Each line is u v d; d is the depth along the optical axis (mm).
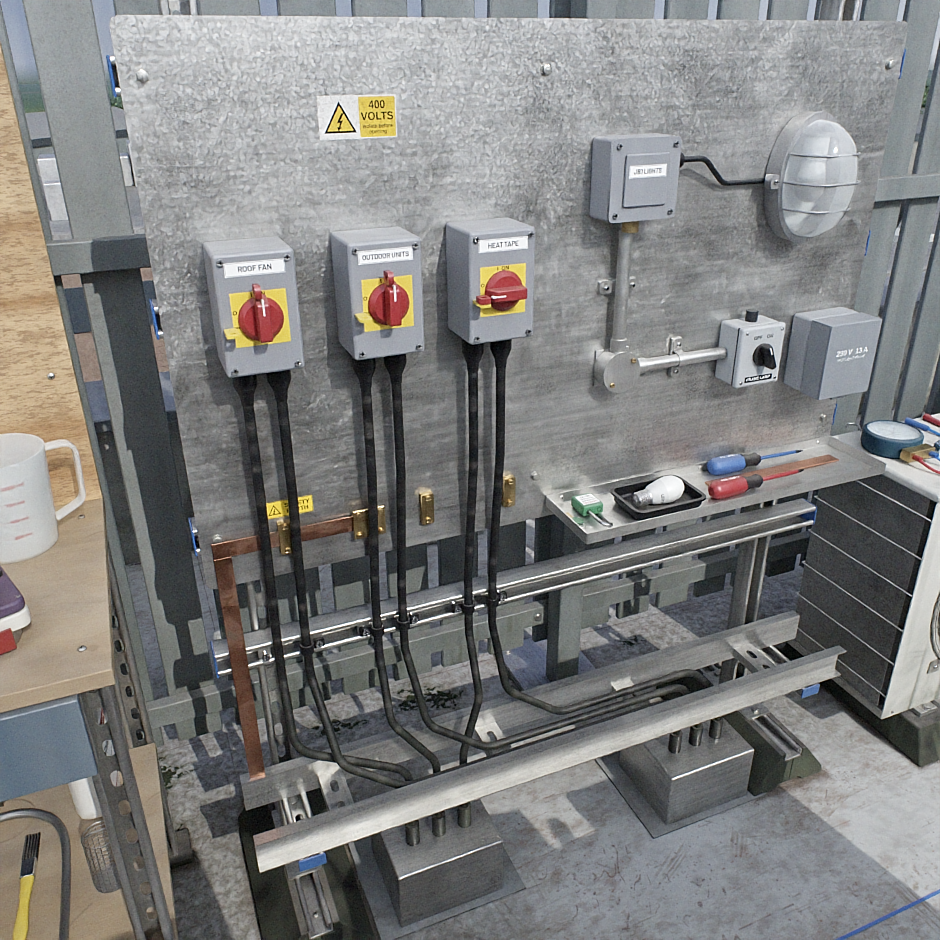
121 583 1584
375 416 1216
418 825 1488
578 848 1646
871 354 1433
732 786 1723
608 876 1589
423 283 1163
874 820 1700
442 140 1095
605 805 1740
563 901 1543
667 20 1149
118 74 927
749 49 1215
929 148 1927
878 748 1876
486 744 1472
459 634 1922
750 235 1347
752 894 1552
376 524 1255
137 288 1388
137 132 956
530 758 1455
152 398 1470
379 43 1018
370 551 1282
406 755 1492
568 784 1791
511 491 1352
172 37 933
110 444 2425
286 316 1020
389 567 1808
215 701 1736
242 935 1489
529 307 1145
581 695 1608
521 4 1446
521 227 1098
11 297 1116
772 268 1391
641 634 2254
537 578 1467
